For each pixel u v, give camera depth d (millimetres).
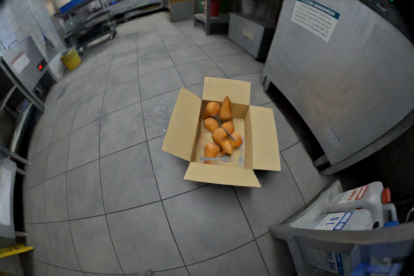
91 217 465
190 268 384
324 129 423
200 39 1204
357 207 203
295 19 315
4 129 426
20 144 678
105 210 488
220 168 449
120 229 453
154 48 1147
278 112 712
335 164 431
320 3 171
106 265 359
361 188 242
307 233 229
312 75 391
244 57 1004
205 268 383
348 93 262
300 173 541
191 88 810
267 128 529
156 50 1117
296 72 465
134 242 430
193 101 573
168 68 934
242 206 497
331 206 332
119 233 444
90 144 651
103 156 614
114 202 508
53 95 995
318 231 202
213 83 603
